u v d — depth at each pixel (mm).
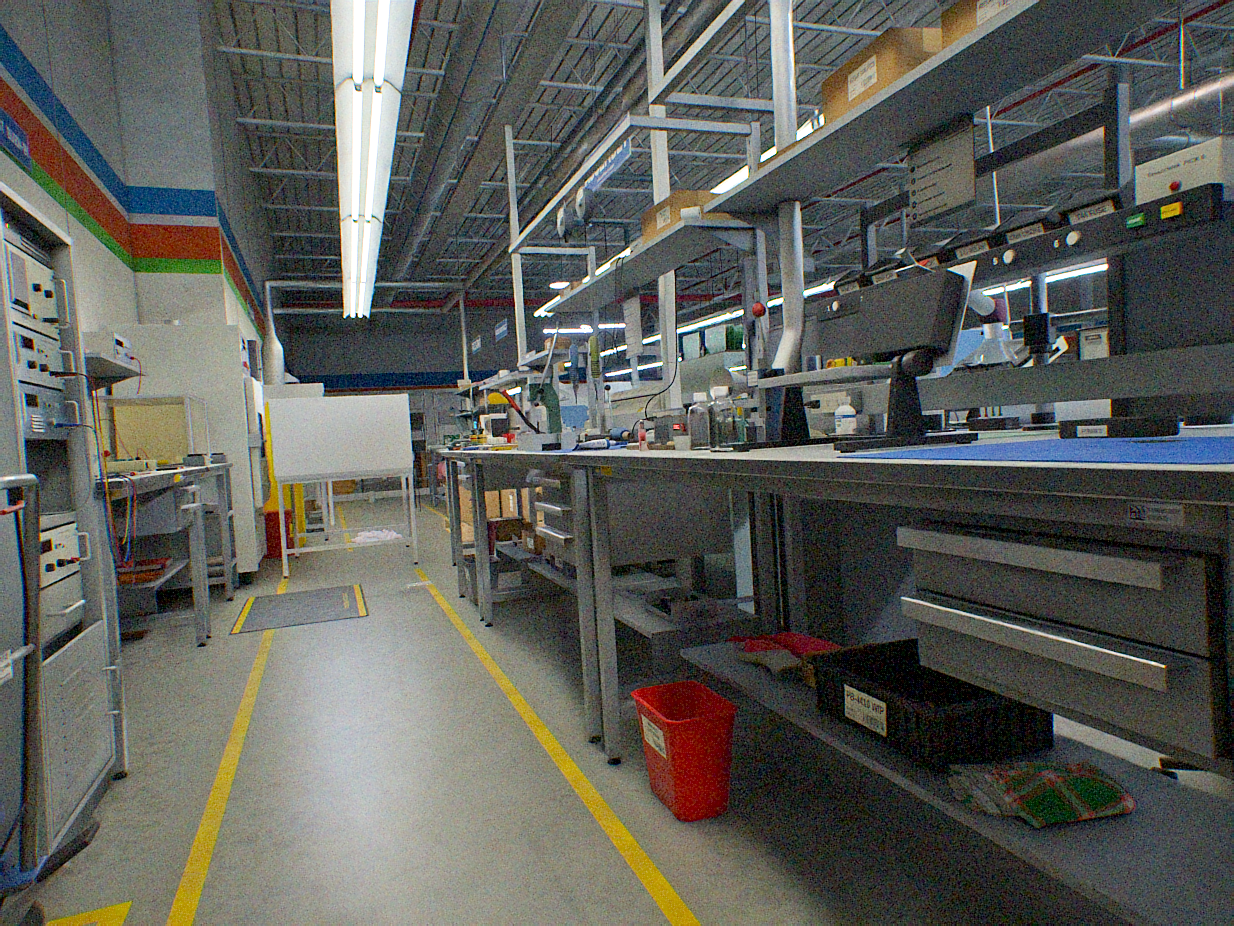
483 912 1638
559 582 3578
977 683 986
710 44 2004
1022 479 807
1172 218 1162
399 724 2744
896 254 1506
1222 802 1328
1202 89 7349
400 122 11571
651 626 2657
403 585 5409
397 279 14861
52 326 2238
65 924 1717
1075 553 786
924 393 1989
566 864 1794
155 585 4193
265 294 9949
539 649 3579
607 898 1657
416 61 9779
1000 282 1702
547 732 2579
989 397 1801
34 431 2028
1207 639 712
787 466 1209
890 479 992
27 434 1987
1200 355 1379
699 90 11077
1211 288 1434
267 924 1654
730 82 10889
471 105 7358
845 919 1548
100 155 5953
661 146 3557
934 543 963
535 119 11724
